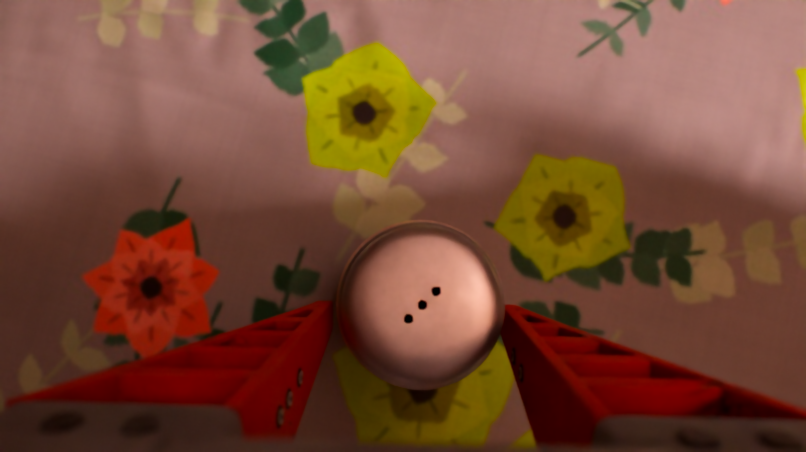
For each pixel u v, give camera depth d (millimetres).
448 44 249
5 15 252
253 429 81
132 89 248
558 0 251
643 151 243
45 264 240
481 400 232
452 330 127
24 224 242
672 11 250
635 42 248
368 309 128
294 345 109
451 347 127
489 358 233
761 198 240
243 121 246
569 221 240
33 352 235
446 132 244
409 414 231
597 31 249
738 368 232
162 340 236
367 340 127
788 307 235
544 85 246
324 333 144
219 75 248
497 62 248
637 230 239
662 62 247
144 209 242
